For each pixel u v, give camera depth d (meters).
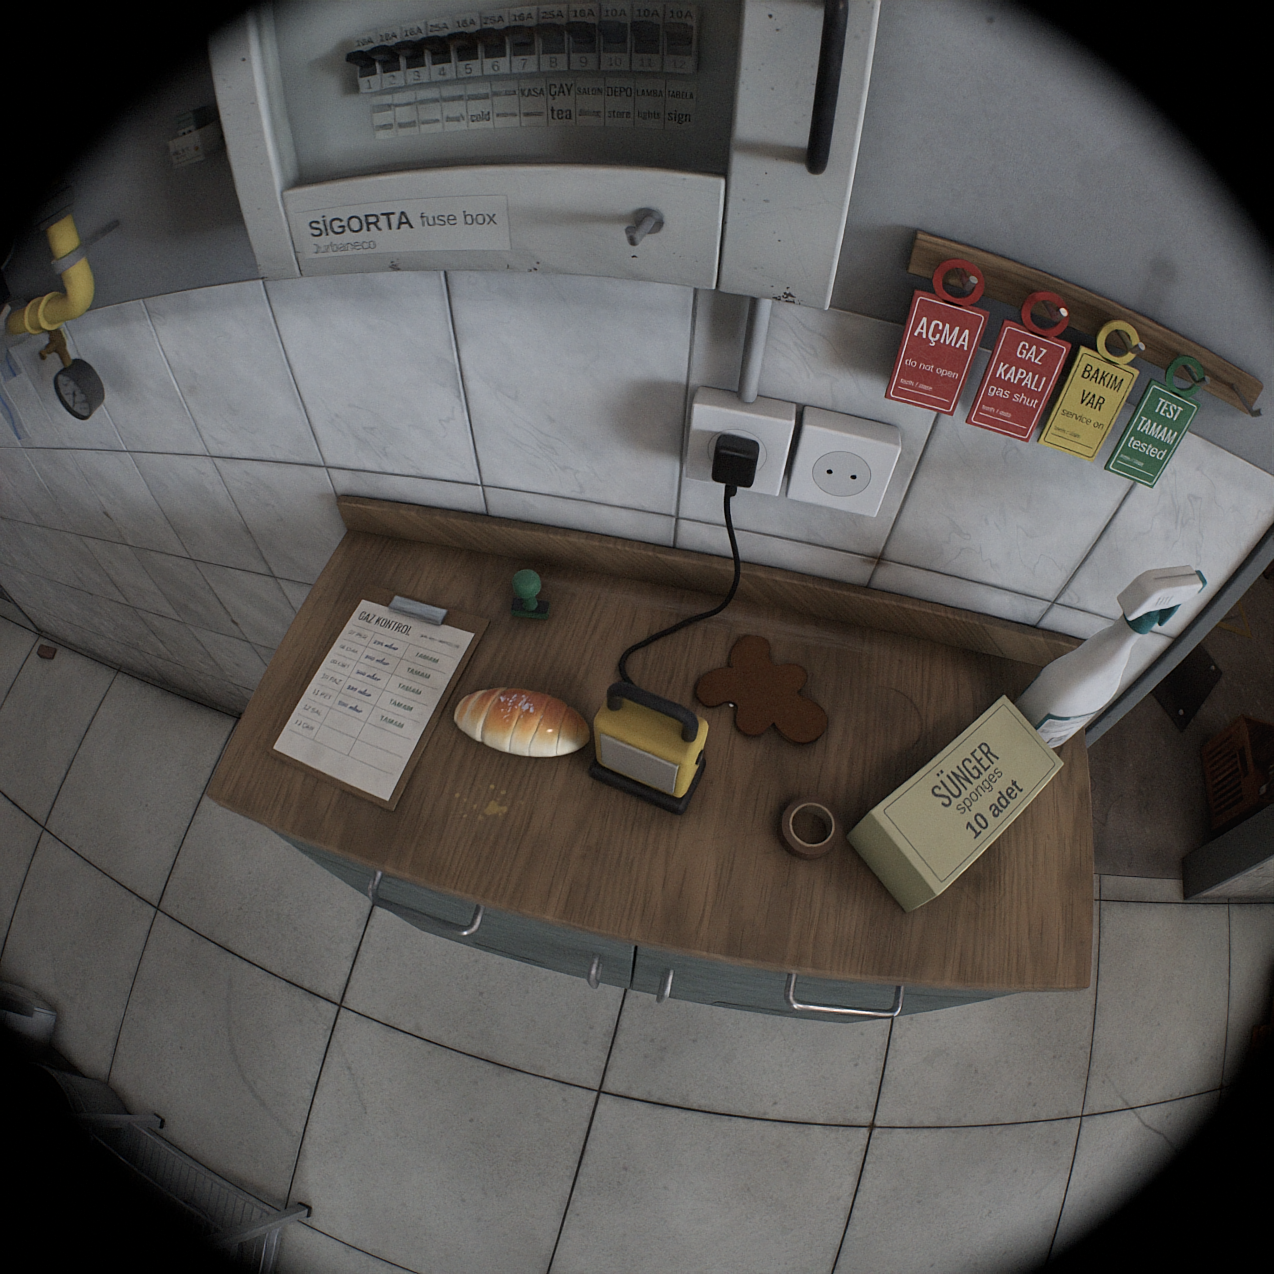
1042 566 0.586
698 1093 1.142
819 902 0.539
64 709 1.571
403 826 0.570
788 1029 1.222
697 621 0.707
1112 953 1.255
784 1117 1.104
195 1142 0.935
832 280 0.303
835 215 0.271
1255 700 1.685
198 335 0.563
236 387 0.624
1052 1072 1.097
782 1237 0.930
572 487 0.664
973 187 0.326
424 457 0.670
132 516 0.907
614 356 0.524
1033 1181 0.932
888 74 0.277
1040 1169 0.948
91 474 0.828
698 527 0.671
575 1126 1.093
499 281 0.480
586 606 0.715
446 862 0.553
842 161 0.245
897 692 0.662
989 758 0.542
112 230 0.427
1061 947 0.499
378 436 0.656
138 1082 0.990
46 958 1.115
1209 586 0.522
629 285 0.464
